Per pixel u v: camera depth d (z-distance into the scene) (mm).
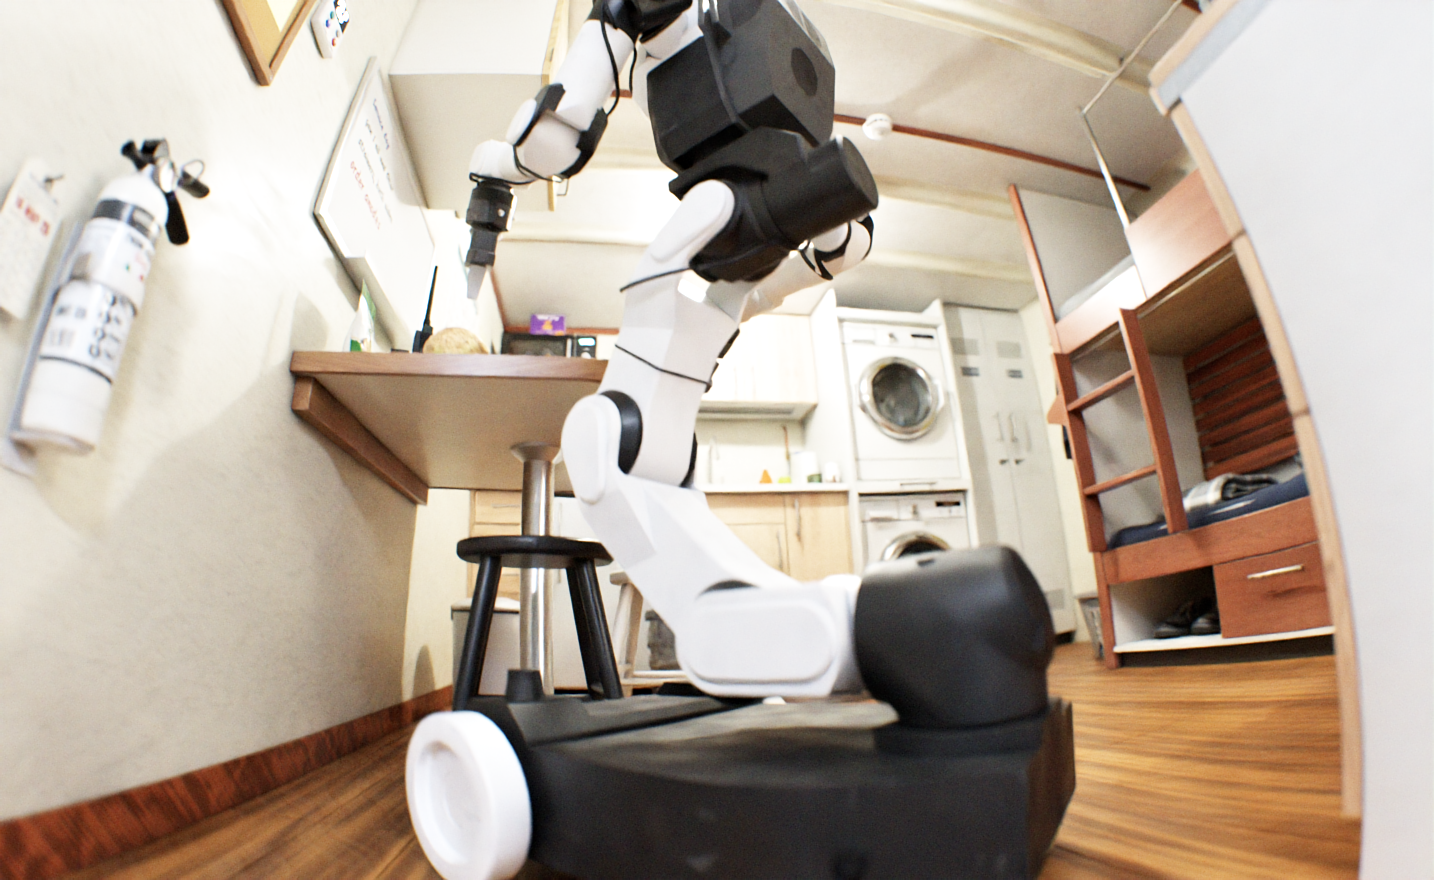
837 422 3108
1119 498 2014
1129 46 1704
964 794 395
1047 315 2226
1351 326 328
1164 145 2154
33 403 335
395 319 1395
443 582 2066
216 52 599
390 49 1247
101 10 371
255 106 730
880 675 549
